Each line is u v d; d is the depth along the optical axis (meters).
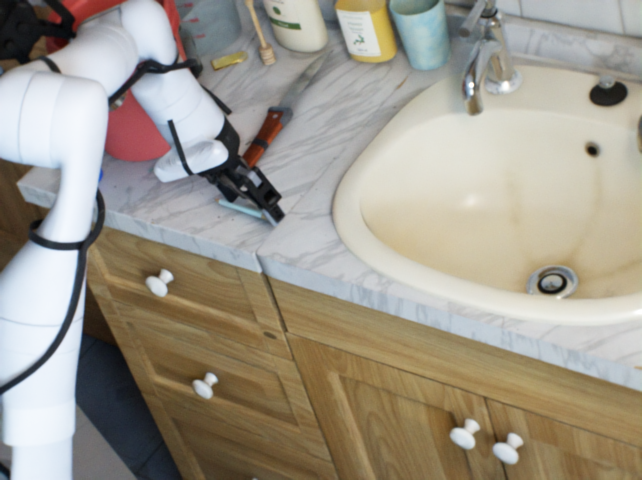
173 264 2.283
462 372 2.049
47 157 1.573
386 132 2.171
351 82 2.287
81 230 1.606
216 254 2.129
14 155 1.580
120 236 2.324
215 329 2.341
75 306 1.612
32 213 3.082
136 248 2.315
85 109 1.559
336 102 2.263
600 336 1.833
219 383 2.454
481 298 1.906
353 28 2.270
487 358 1.995
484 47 2.088
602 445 1.985
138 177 2.249
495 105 2.158
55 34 2.038
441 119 2.171
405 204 2.191
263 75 2.351
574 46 2.169
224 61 2.392
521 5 2.201
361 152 2.160
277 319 2.221
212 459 2.658
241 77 2.360
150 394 2.622
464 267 2.171
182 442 2.680
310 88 2.301
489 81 2.177
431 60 2.250
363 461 2.368
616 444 1.966
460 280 1.937
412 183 2.194
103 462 2.131
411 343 2.069
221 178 2.032
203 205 2.171
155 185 2.227
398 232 2.182
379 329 2.090
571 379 1.925
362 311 2.083
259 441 2.512
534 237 2.181
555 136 2.141
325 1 2.393
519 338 1.872
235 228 2.121
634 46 2.111
